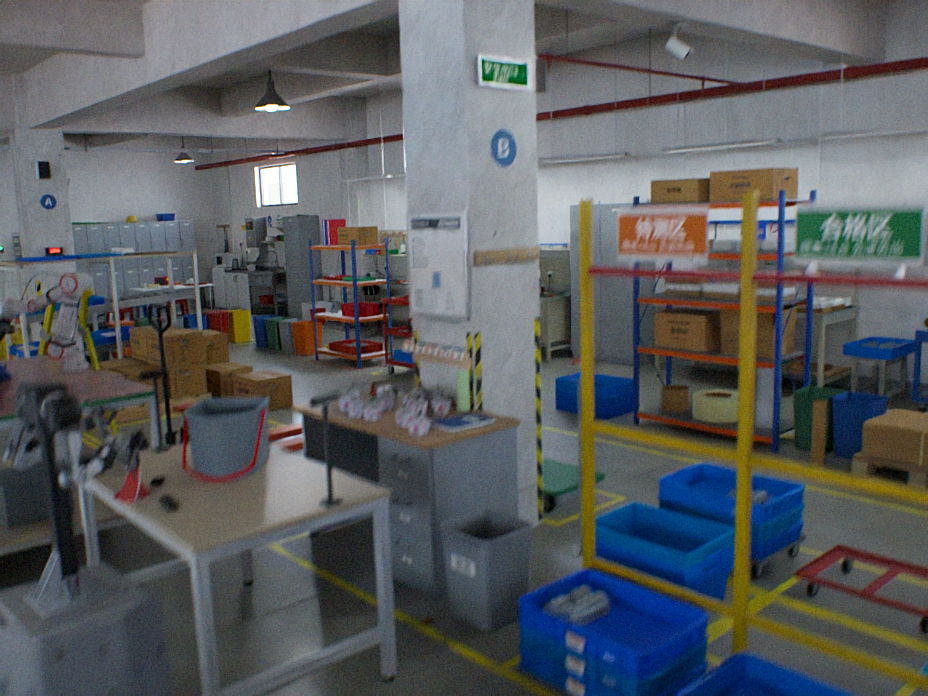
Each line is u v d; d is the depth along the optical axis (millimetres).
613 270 3295
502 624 3611
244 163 16376
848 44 6865
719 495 4030
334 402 4626
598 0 4885
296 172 14976
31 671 1310
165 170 16825
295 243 14511
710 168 8799
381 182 13128
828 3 6580
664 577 3571
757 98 8301
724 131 8606
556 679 3137
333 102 12895
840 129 6969
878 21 7190
